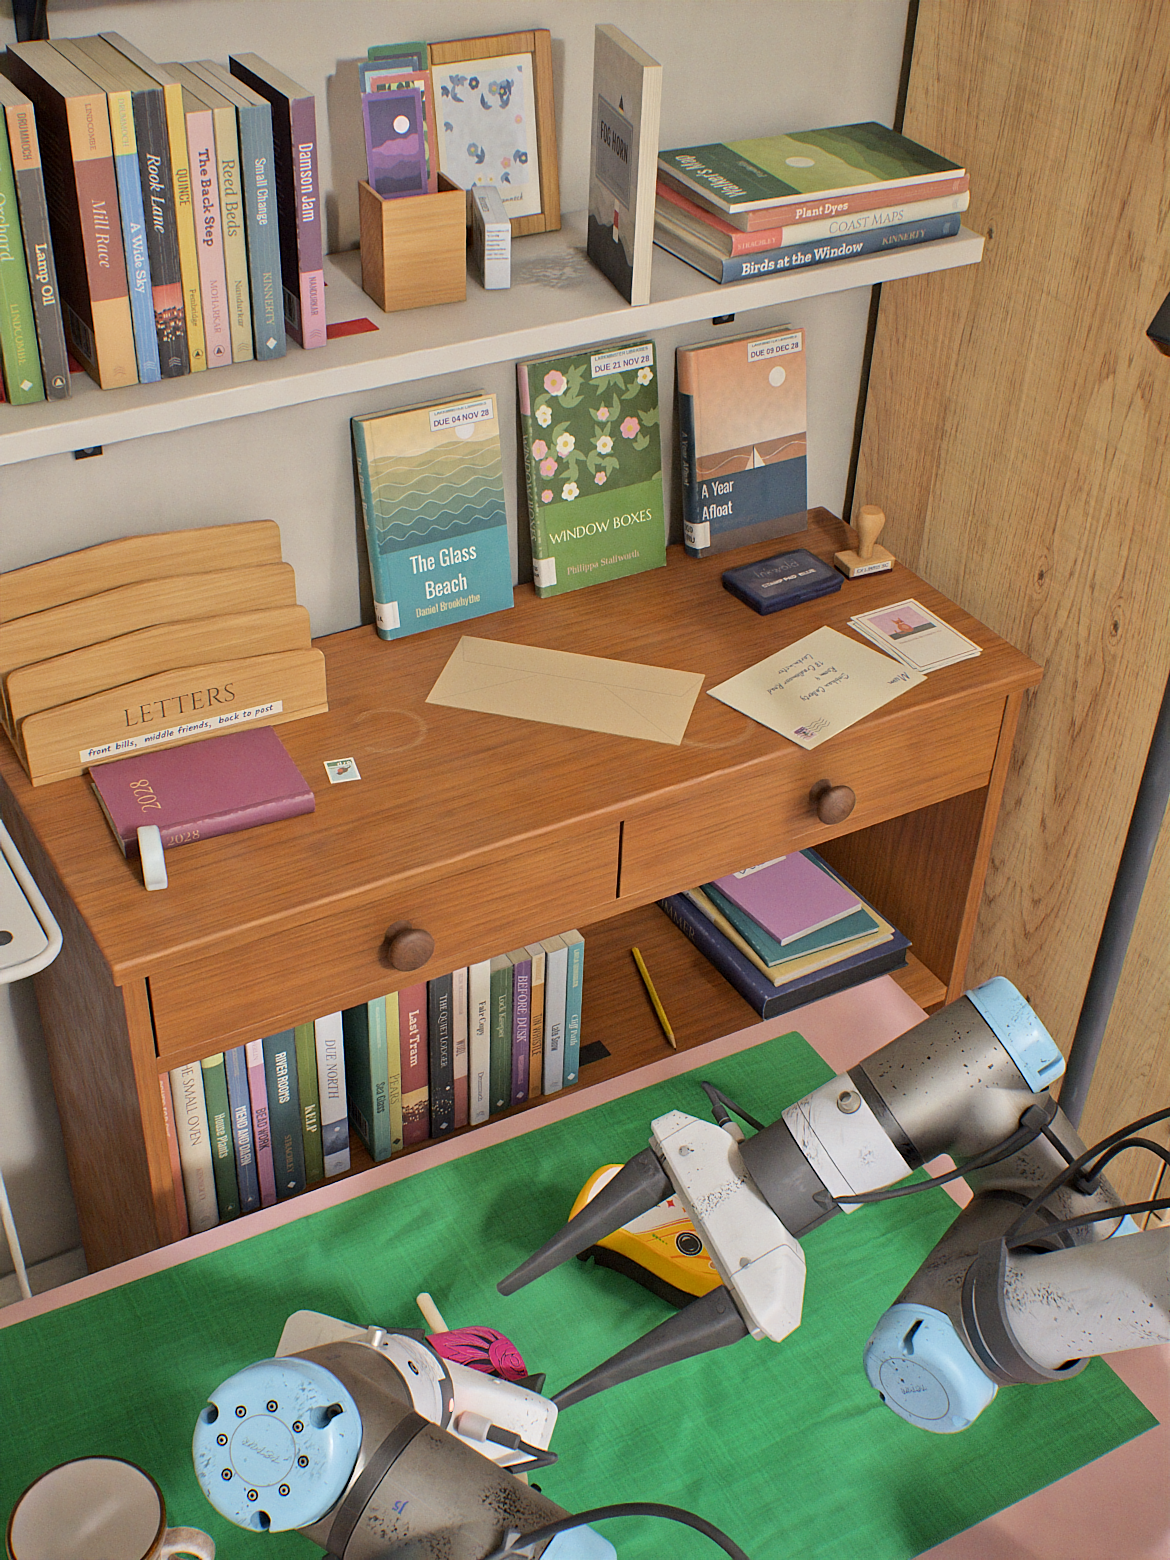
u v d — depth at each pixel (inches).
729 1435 47.06
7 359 50.60
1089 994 48.68
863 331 73.57
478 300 57.98
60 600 61.09
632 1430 47.10
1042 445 66.41
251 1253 51.13
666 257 61.13
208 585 61.94
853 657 67.31
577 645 67.58
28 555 61.17
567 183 63.55
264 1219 52.12
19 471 59.45
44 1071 73.37
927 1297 36.72
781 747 62.98
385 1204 52.60
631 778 61.39
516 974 66.68
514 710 64.15
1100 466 64.21
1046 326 64.59
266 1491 28.70
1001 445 68.27
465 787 60.77
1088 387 63.66
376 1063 65.42
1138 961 69.65
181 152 49.76
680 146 64.95
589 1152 54.31
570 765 61.86
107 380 52.18
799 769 64.42
